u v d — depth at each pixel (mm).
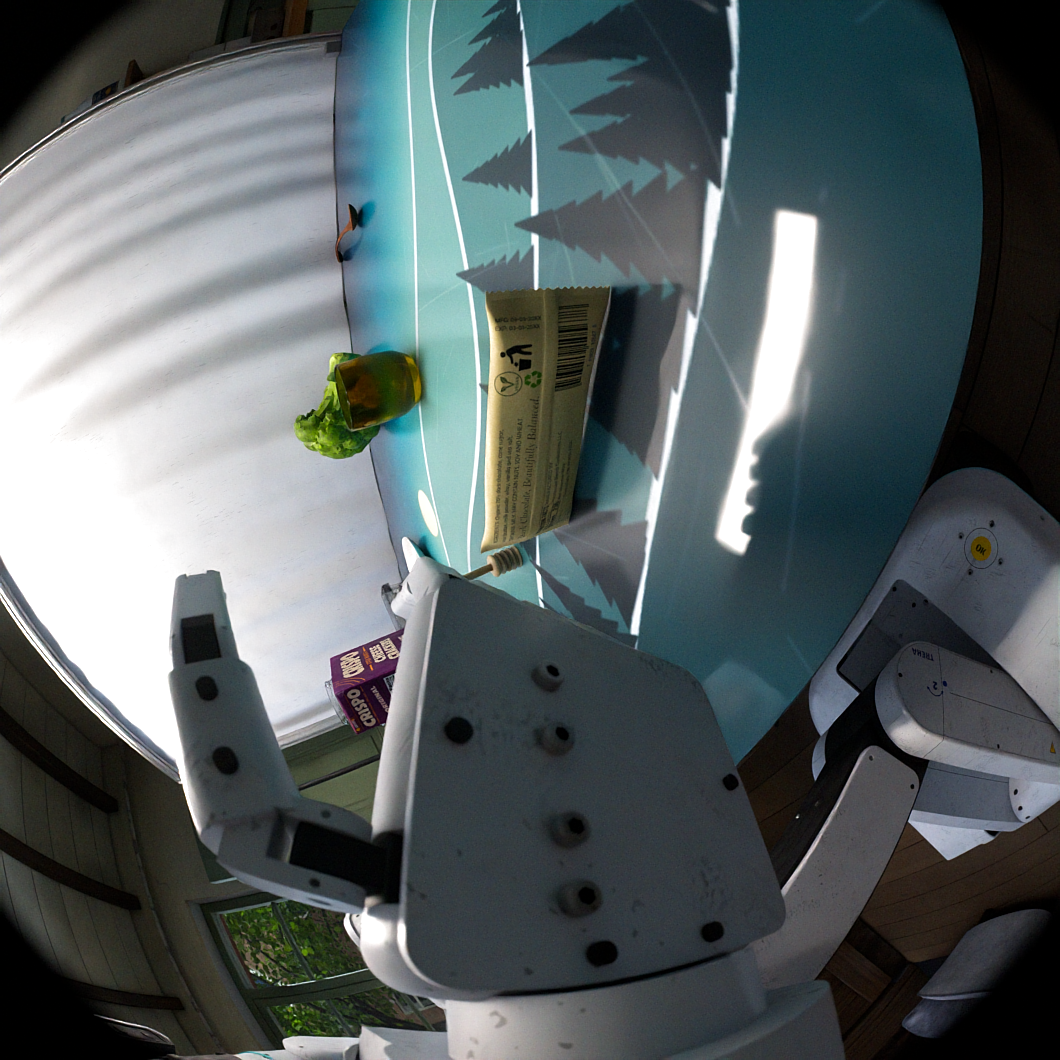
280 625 985
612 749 77
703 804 74
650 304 175
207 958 738
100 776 1271
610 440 234
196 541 749
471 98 201
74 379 430
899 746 287
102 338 445
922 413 93
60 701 1150
